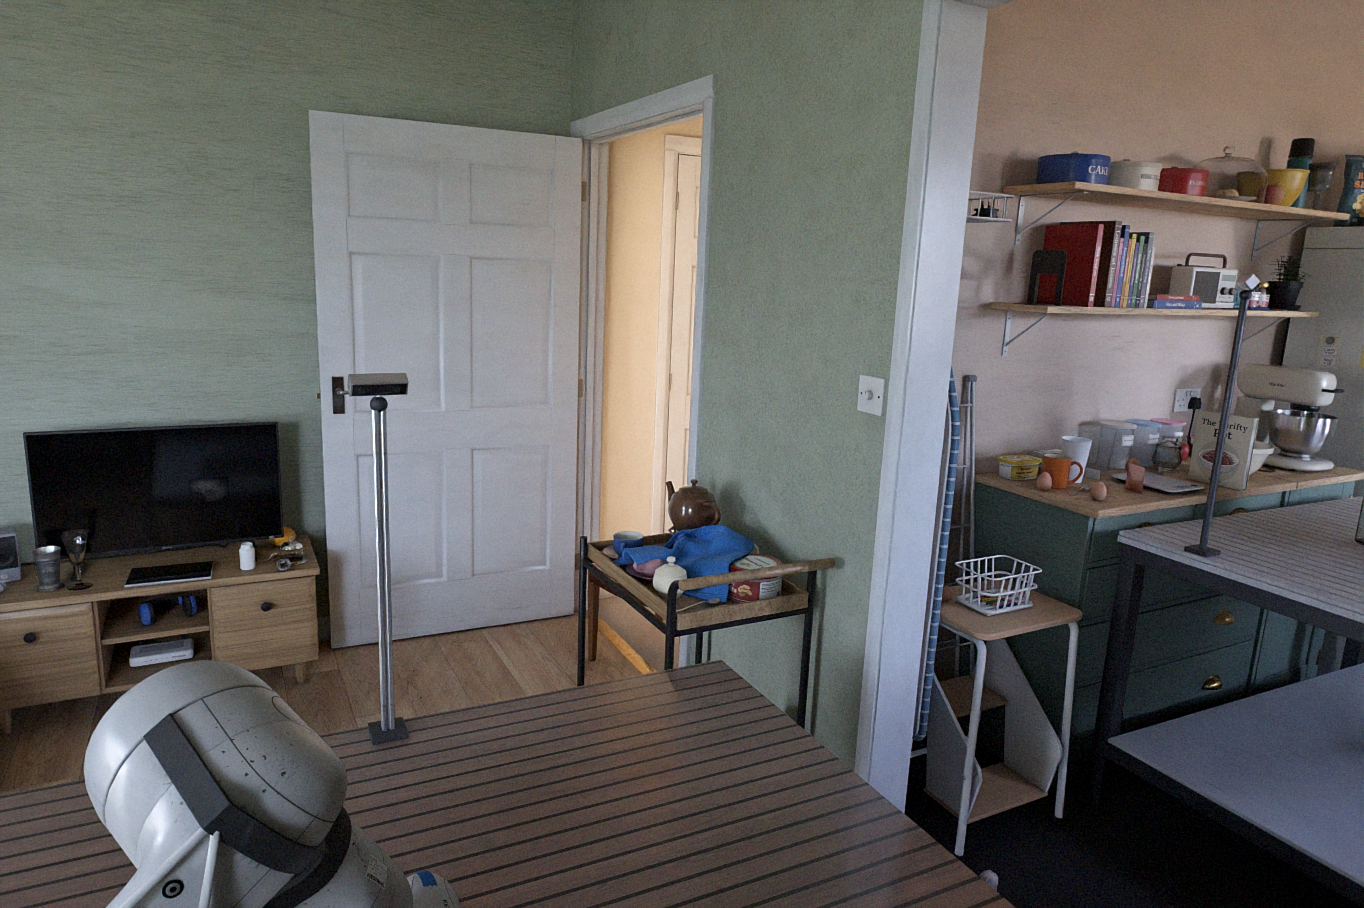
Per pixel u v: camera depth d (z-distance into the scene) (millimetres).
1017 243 2740
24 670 2675
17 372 2862
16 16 2686
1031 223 2689
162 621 2939
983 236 2675
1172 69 2920
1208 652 2910
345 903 535
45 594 2696
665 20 2786
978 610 2346
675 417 4046
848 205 2048
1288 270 3226
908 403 1919
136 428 2866
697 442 2742
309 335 3250
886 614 2016
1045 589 2628
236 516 3057
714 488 2684
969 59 1810
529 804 1342
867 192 1987
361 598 3408
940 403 1964
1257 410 3224
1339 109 3407
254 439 3036
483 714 1600
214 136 2987
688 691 1718
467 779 1399
